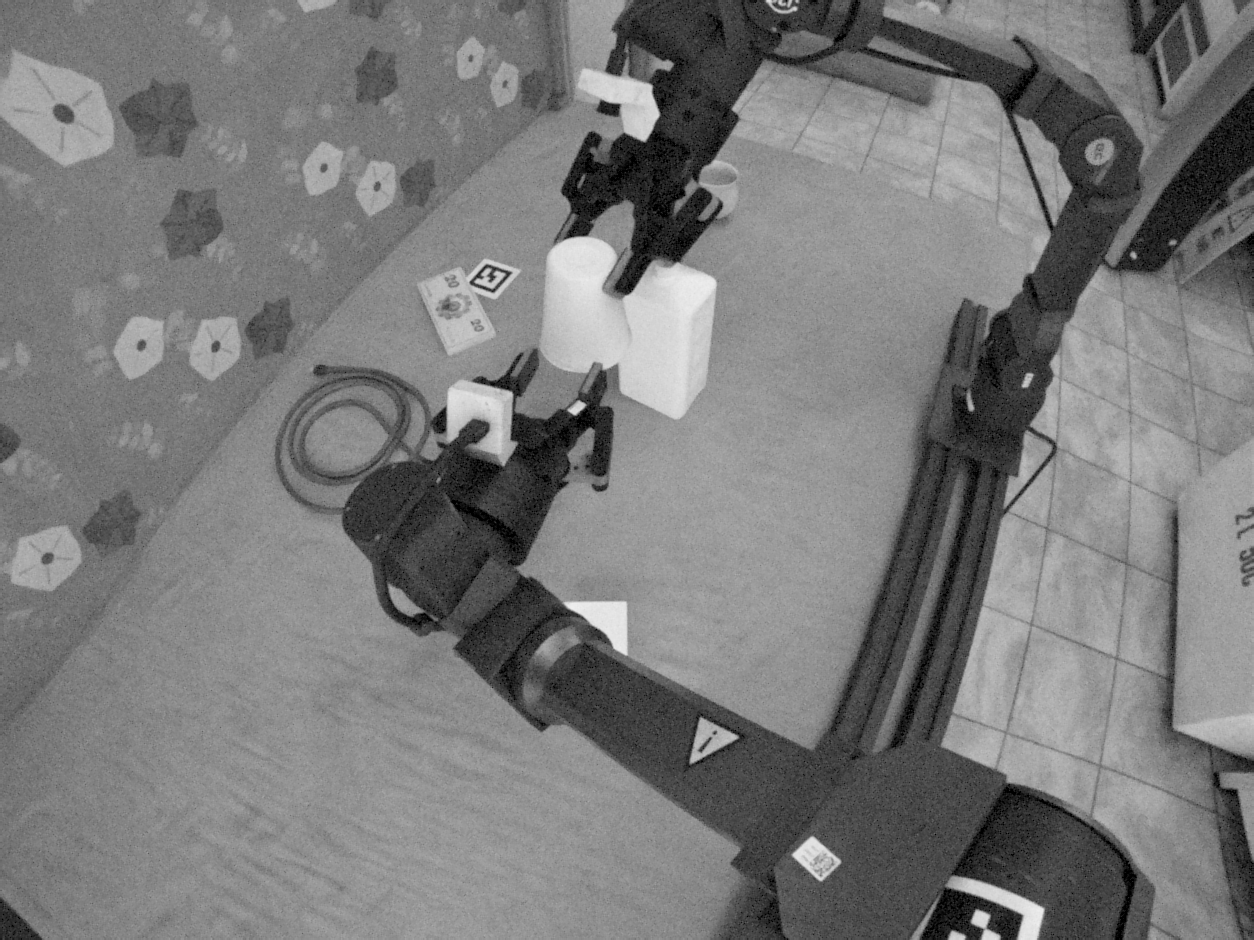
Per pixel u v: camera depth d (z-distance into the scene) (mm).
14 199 461
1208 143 1736
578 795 597
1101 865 149
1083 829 156
